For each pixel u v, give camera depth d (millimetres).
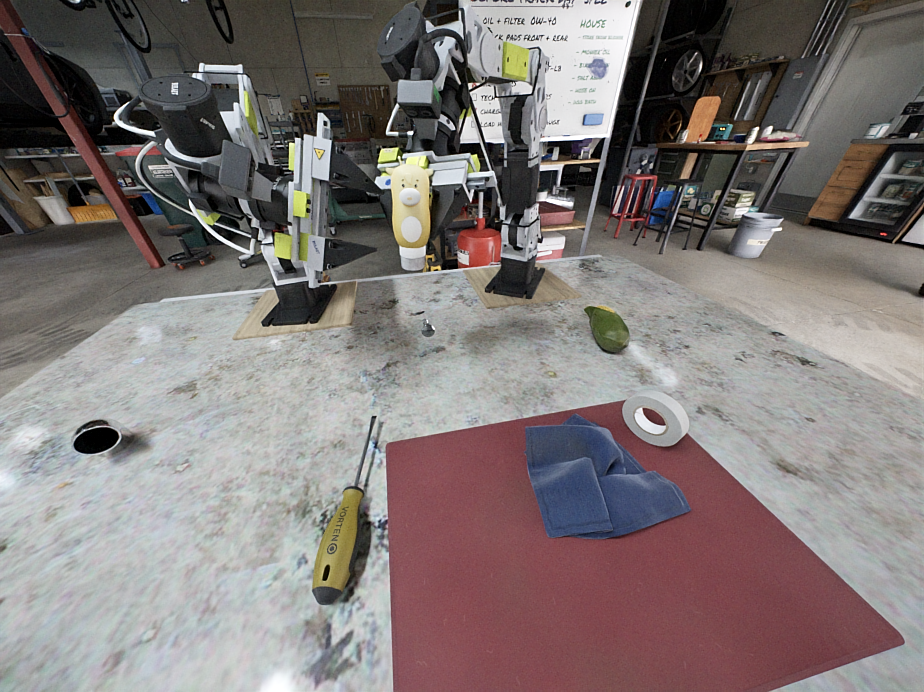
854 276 2590
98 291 2843
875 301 2225
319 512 354
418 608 277
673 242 3513
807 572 290
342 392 521
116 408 507
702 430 433
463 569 300
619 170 4875
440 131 401
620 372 542
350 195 6131
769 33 4426
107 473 406
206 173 301
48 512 365
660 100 6206
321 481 387
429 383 533
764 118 4609
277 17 5061
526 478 377
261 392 528
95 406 513
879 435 418
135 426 473
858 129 3821
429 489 369
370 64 5596
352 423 464
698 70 5289
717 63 4959
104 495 381
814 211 3780
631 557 304
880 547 309
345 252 397
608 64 1628
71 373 590
